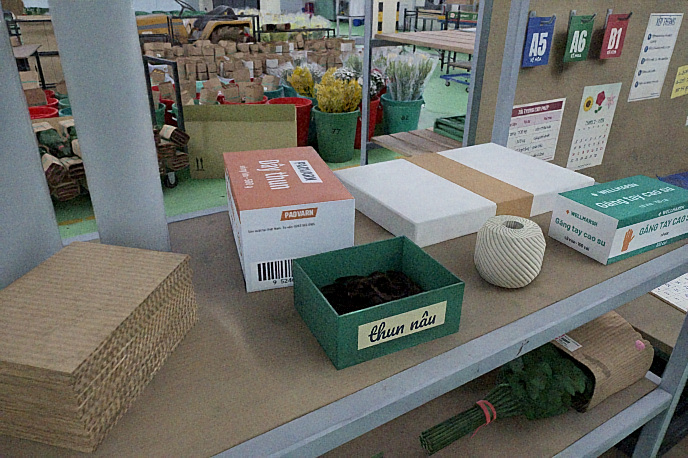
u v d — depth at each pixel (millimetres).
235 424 475
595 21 1575
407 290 633
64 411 432
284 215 641
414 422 924
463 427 827
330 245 679
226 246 790
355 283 636
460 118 2141
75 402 421
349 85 4650
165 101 4959
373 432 902
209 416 483
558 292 682
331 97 4471
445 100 7356
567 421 929
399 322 551
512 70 1155
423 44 1689
